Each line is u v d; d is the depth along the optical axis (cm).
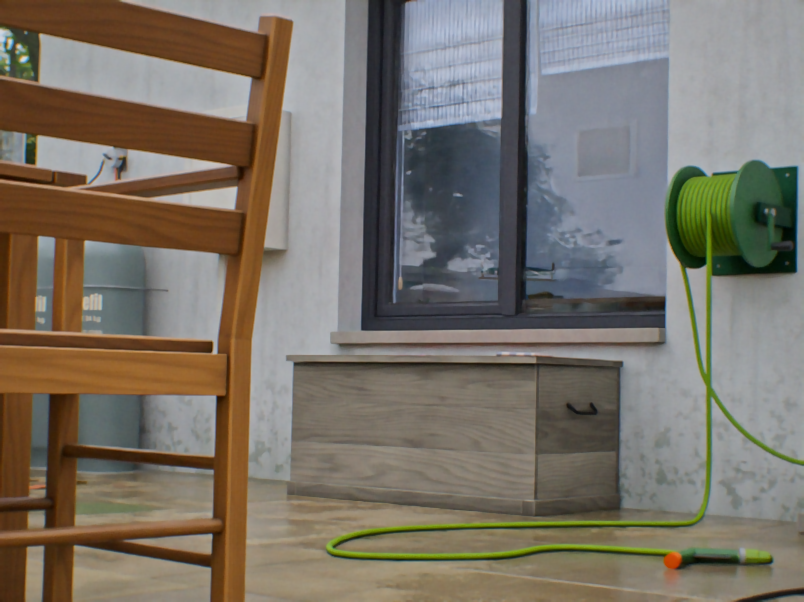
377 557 334.1
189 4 657.3
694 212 450.7
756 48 476.1
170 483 570.8
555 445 469.0
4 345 173.6
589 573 318.6
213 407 631.9
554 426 468.8
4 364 170.1
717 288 480.1
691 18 492.2
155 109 180.8
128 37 176.6
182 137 184.1
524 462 462.4
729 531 422.0
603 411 491.1
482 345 540.6
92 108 174.6
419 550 356.3
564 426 473.2
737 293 475.4
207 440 633.1
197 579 295.7
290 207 608.9
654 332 489.2
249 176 192.1
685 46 493.0
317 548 356.0
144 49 178.4
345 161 593.7
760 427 467.5
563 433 472.7
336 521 428.0
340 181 591.5
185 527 187.7
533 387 461.8
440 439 484.6
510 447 466.2
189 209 186.4
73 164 705.1
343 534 390.5
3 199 168.1
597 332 503.6
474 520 440.6
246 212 192.1
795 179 463.4
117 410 634.5
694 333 462.6
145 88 673.7
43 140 721.7
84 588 279.7
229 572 191.4
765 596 283.4
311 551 351.4
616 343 503.7
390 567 321.8
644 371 495.9
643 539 393.9
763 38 474.7
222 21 642.5
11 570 236.3
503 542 378.8
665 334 491.3
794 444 459.7
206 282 639.4
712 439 478.1
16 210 169.4
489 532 404.2
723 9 484.6
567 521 442.8
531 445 461.0
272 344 611.0
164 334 655.3
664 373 491.0
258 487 559.1
